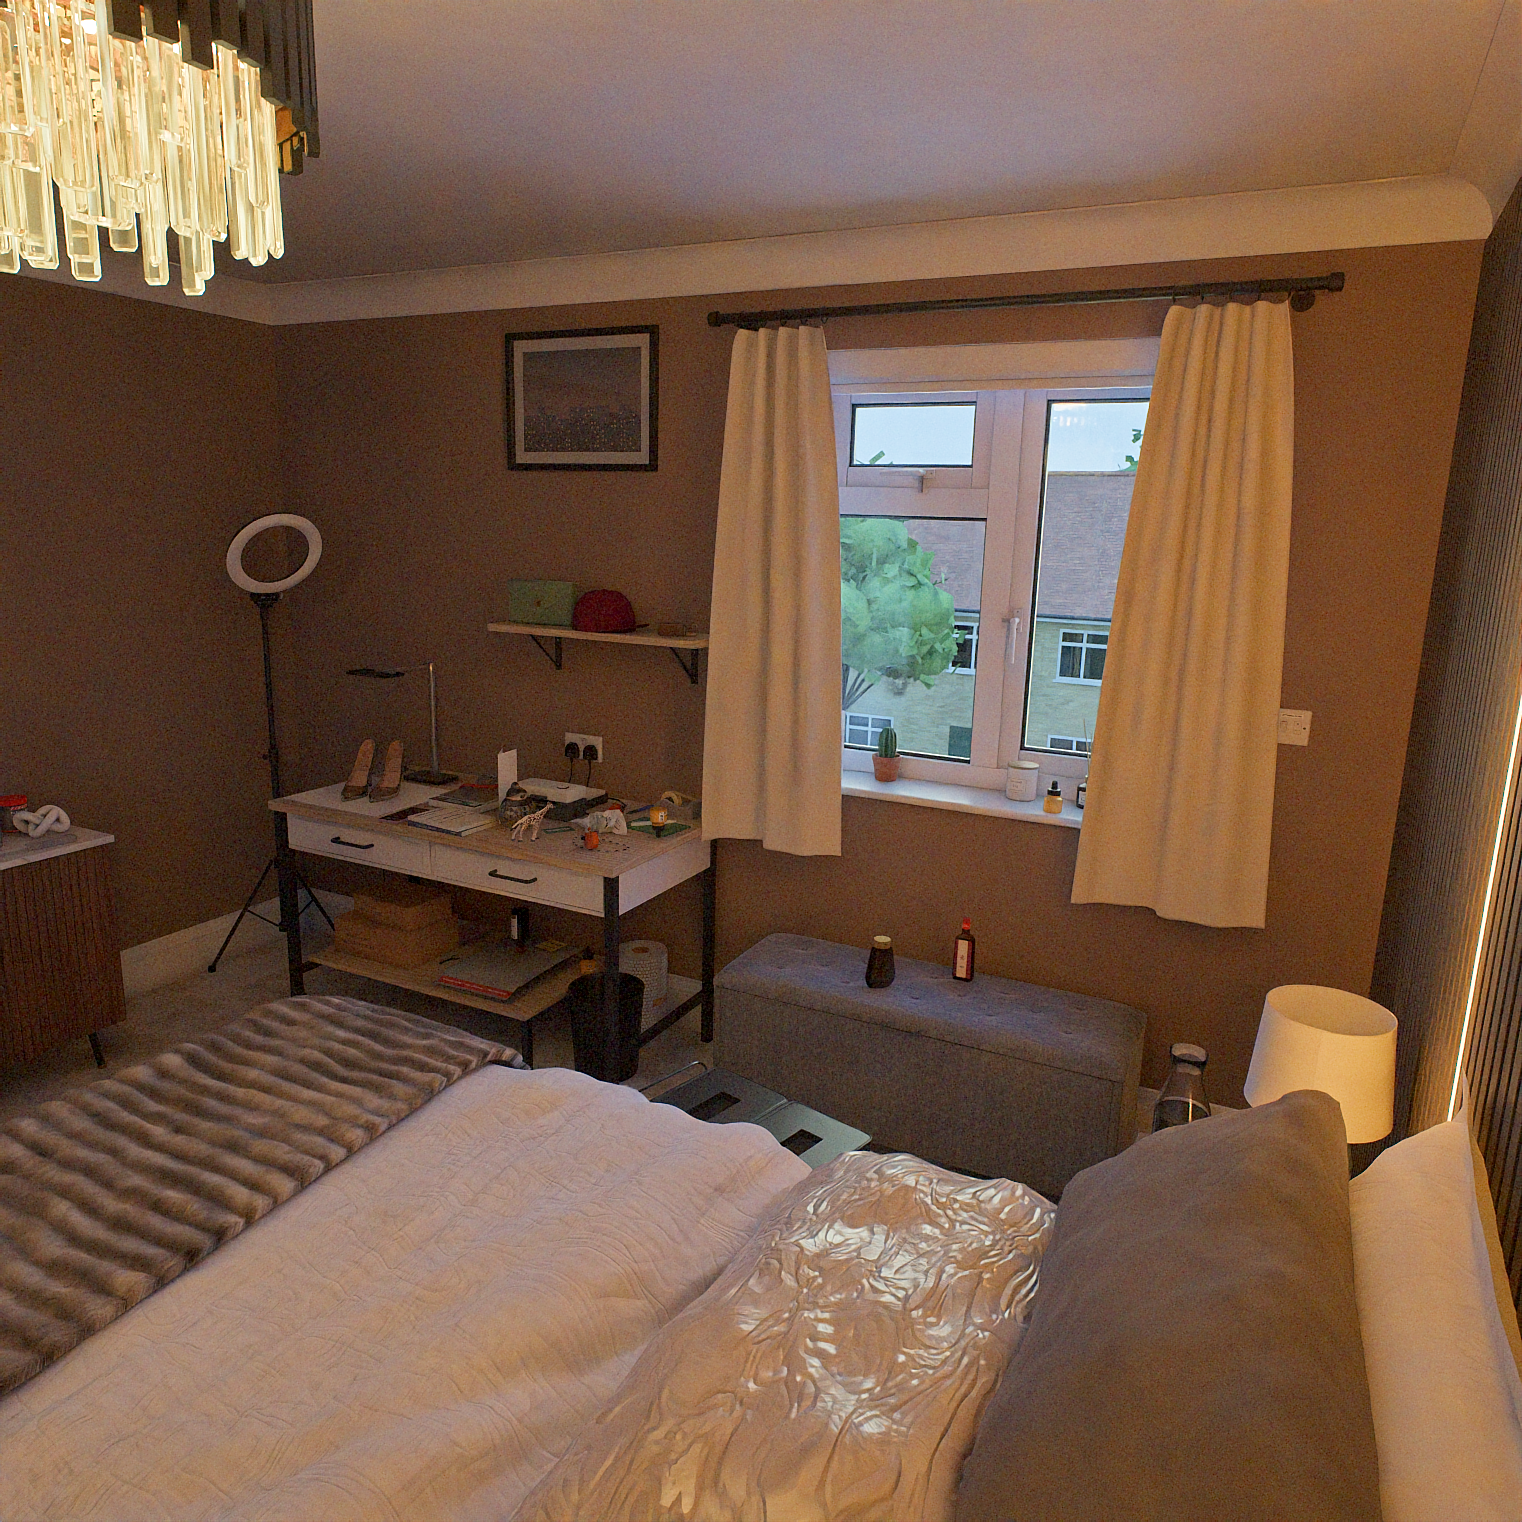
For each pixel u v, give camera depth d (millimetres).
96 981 3172
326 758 4223
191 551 3778
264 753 4142
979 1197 1319
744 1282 1157
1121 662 2745
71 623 3442
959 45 1739
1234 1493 742
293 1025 2002
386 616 3957
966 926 2957
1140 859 2837
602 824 3184
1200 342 2522
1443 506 2470
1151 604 2693
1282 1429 754
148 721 3711
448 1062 1888
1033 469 3044
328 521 4003
